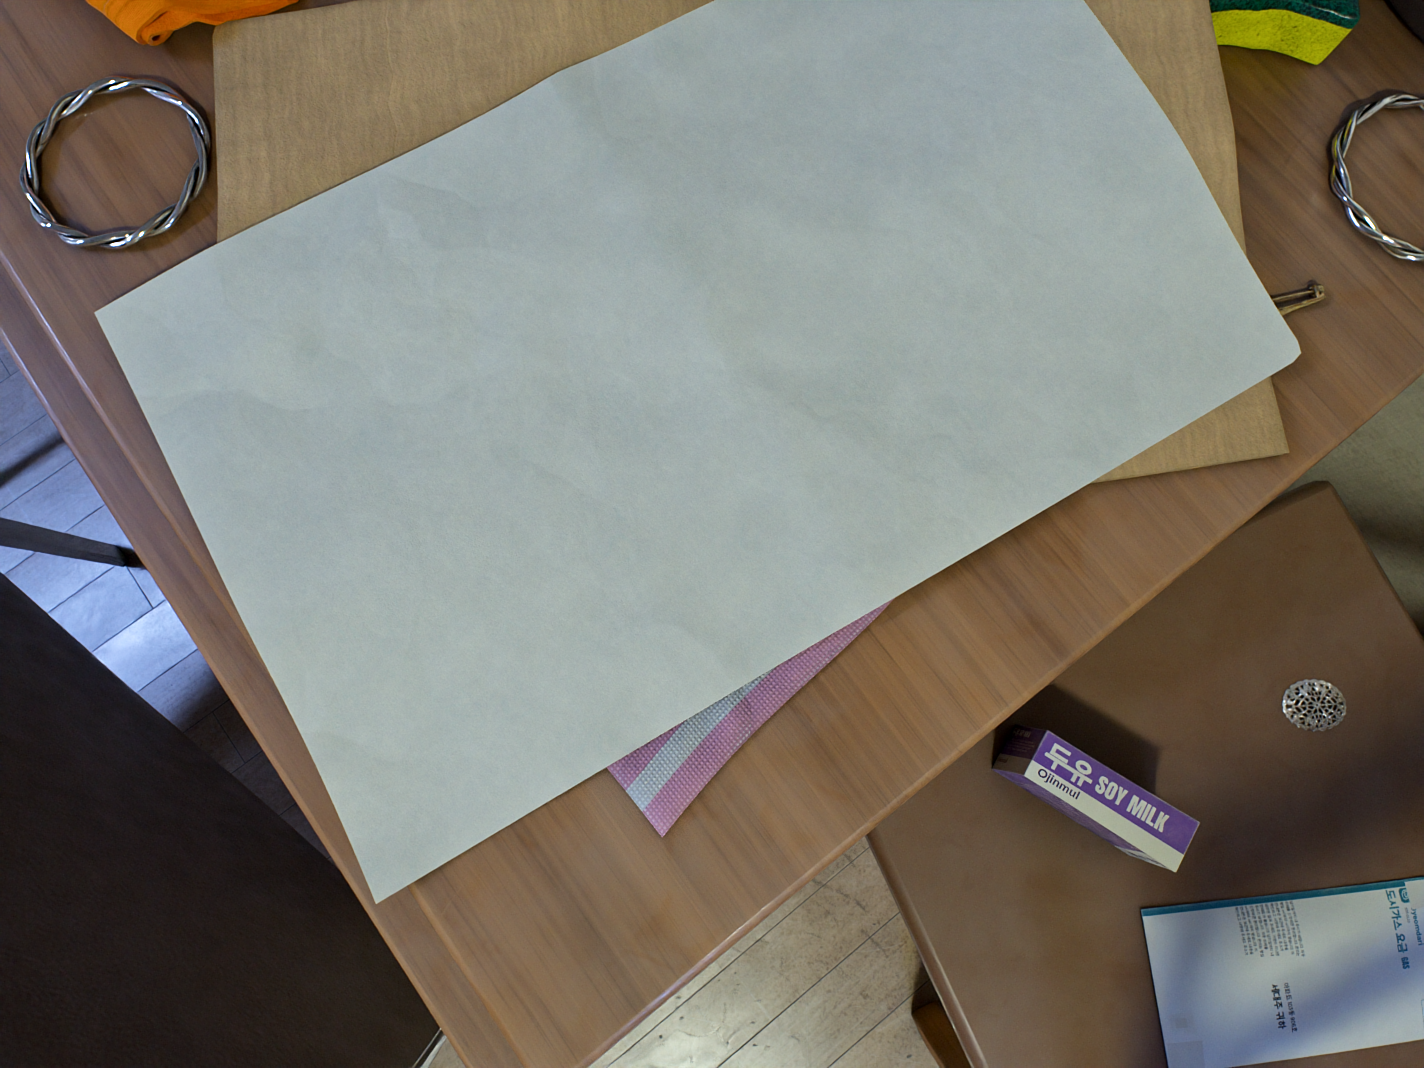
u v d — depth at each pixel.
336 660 0.297
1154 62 0.316
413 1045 0.554
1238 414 0.313
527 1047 0.278
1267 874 0.563
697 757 0.293
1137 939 0.556
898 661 0.301
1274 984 0.548
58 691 0.622
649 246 0.319
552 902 0.286
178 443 0.310
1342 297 0.327
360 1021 0.533
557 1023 0.279
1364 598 0.597
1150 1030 0.546
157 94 0.338
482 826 0.290
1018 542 0.309
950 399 0.313
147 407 0.312
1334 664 0.588
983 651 0.302
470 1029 0.301
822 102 0.334
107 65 0.345
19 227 0.331
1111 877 0.563
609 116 0.329
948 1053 0.835
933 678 0.300
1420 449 0.715
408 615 0.299
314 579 0.301
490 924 0.285
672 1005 0.953
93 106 0.341
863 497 0.306
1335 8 0.320
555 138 0.327
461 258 0.319
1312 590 0.598
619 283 0.318
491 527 0.304
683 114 0.332
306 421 0.311
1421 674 0.587
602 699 0.296
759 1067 0.942
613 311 0.317
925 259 0.320
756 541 0.304
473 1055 0.300
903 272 0.320
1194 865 0.564
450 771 0.293
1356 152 0.338
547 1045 0.278
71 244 0.326
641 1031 0.948
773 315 0.317
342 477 0.307
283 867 0.627
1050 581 0.306
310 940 0.570
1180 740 0.579
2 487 1.060
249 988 0.487
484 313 0.317
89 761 0.569
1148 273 0.317
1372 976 0.549
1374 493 0.785
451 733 0.295
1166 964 0.551
